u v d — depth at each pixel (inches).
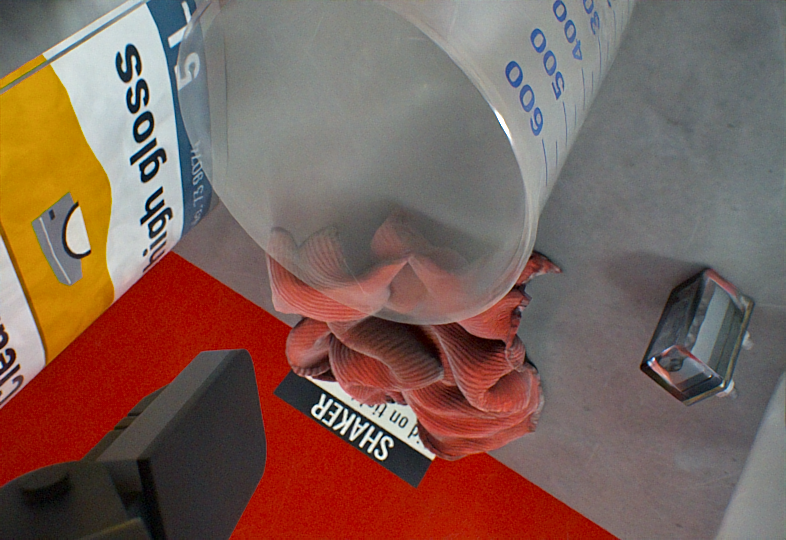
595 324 13.18
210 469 4.05
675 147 10.22
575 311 13.22
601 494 16.53
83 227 11.82
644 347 12.95
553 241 12.42
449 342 14.15
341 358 15.26
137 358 19.12
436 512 18.49
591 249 12.12
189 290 20.57
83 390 18.36
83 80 10.49
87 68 10.51
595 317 13.07
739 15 8.74
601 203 11.43
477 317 12.61
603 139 10.69
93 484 3.15
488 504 18.89
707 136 9.89
